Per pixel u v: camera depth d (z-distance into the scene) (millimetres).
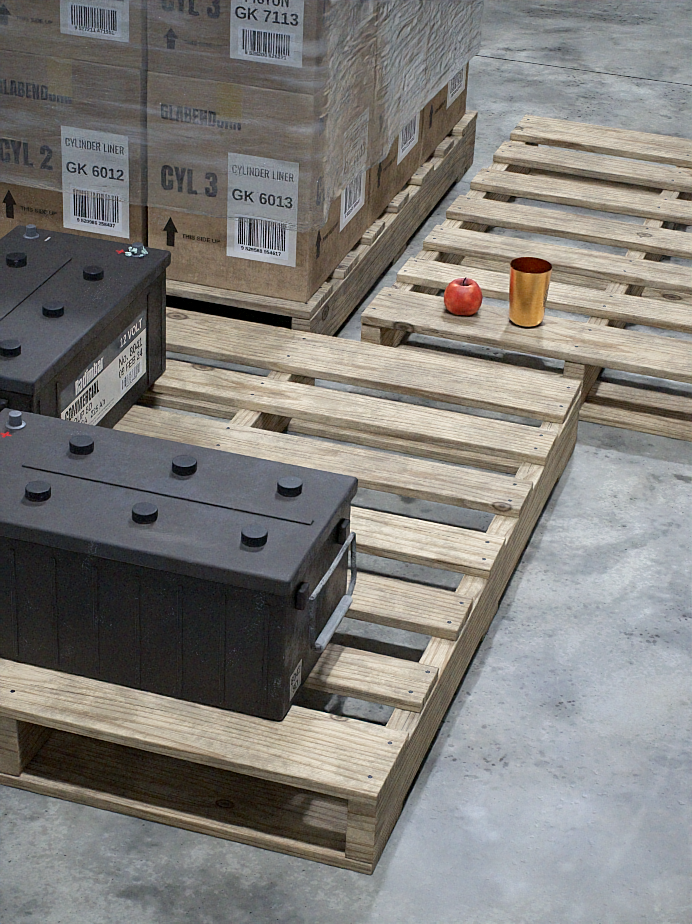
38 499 2594
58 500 2602
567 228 4081
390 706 2642
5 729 2598
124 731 2541
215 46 3525
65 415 3046
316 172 3608
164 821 2584
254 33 3491
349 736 2553
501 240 4010
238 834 2554
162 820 2584
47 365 2942
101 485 2641
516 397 3406
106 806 2603
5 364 2939
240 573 2474
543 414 3368
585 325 3673
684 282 3865
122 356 3226
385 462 3187
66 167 3731
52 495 2612
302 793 2627
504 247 3979
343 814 2593
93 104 3653
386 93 3970
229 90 3553
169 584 2523
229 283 3734
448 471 3170
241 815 2582
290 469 2700
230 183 3638
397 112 4081
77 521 2558
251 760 2501
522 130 4587
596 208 4222
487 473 3170
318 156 3601
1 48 3660
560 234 4078
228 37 3510
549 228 4080
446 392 3411
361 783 2470
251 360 3498
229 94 3557
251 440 3232
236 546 2521
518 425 3317
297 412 3335
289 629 2520
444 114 4472
